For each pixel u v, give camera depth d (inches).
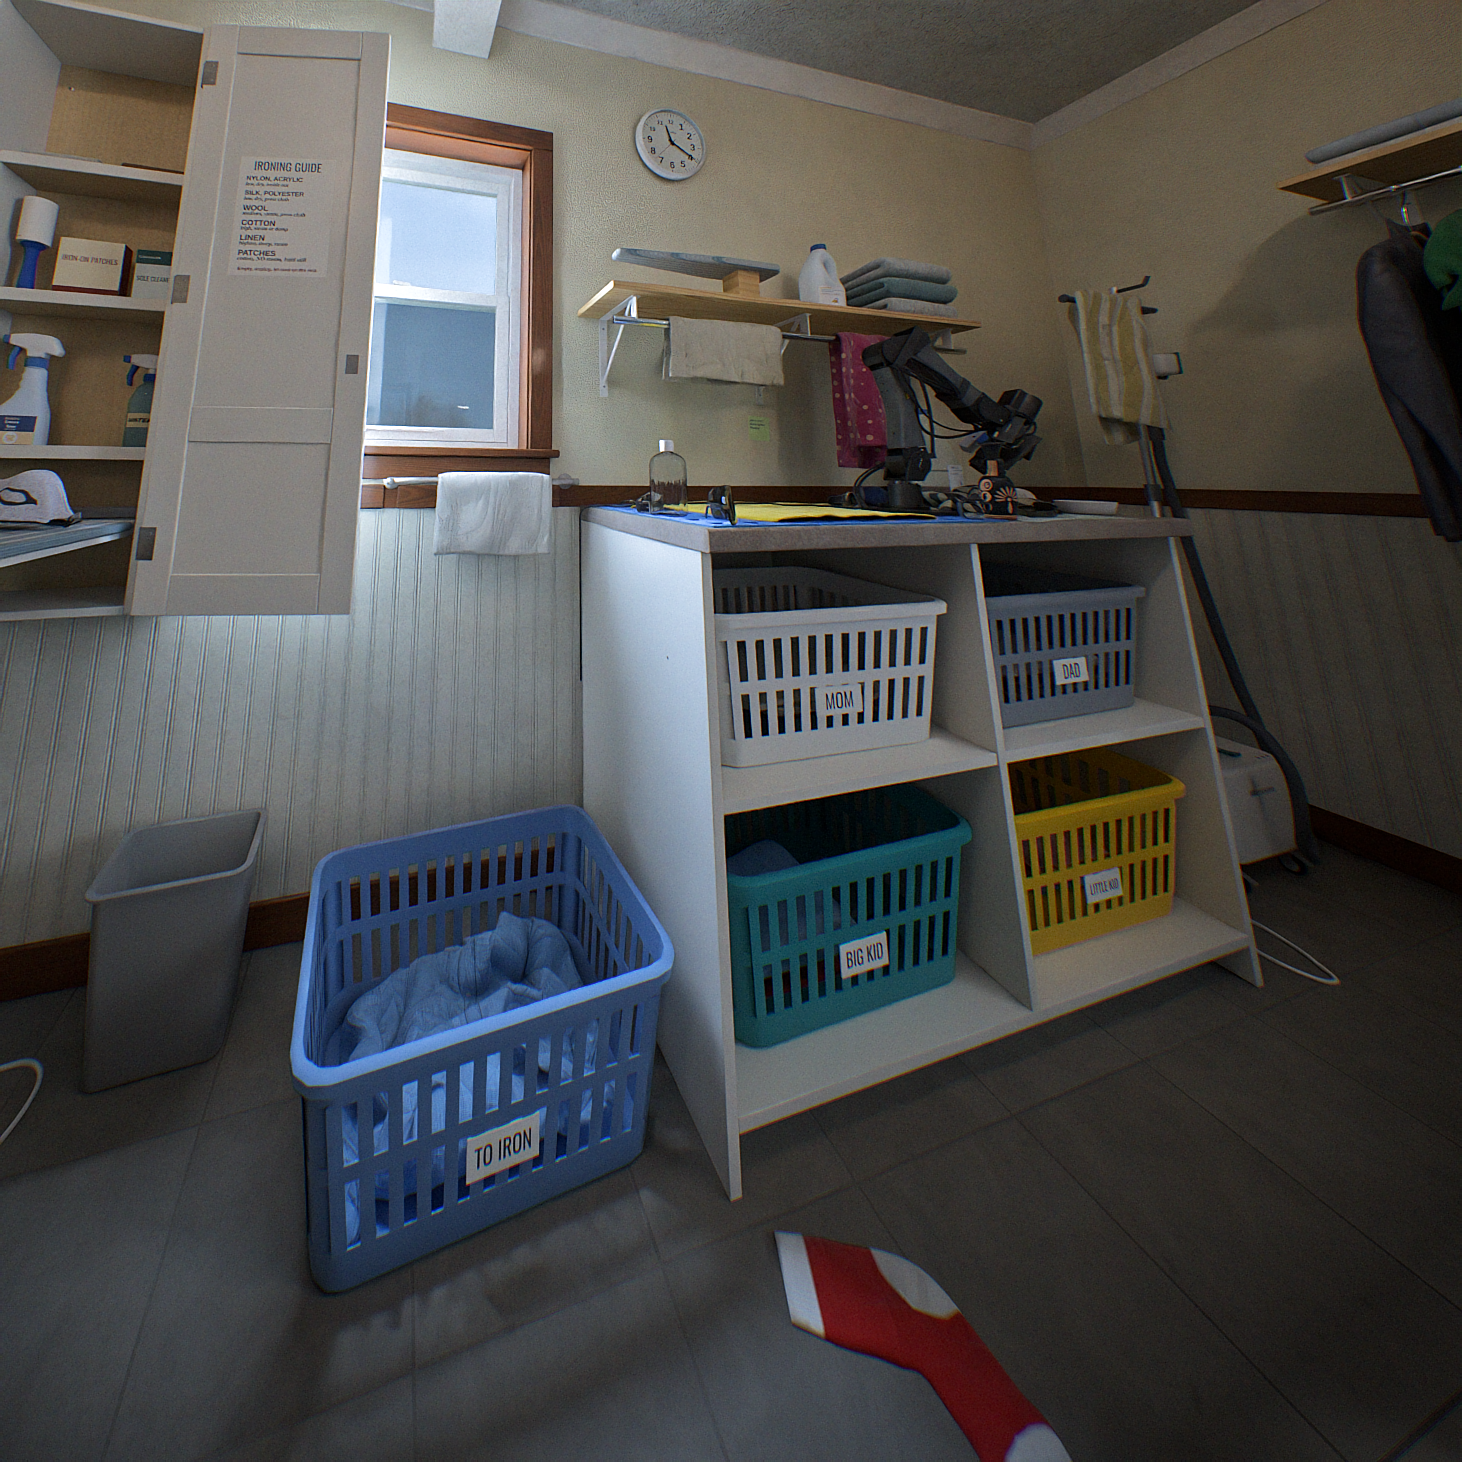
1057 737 39.40
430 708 48.56
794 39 68.00
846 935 33.86
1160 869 41.75
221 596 37.22
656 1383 22.14
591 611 50.83
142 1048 33.05
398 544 50.23
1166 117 70.67
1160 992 39.20
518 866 47.86
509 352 60.82
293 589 37.56
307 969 29.73
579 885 42.03
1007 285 79.22
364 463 50.13
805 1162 29.31
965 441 52.77
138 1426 21.03
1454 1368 22.70
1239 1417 21.47
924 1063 31.71
